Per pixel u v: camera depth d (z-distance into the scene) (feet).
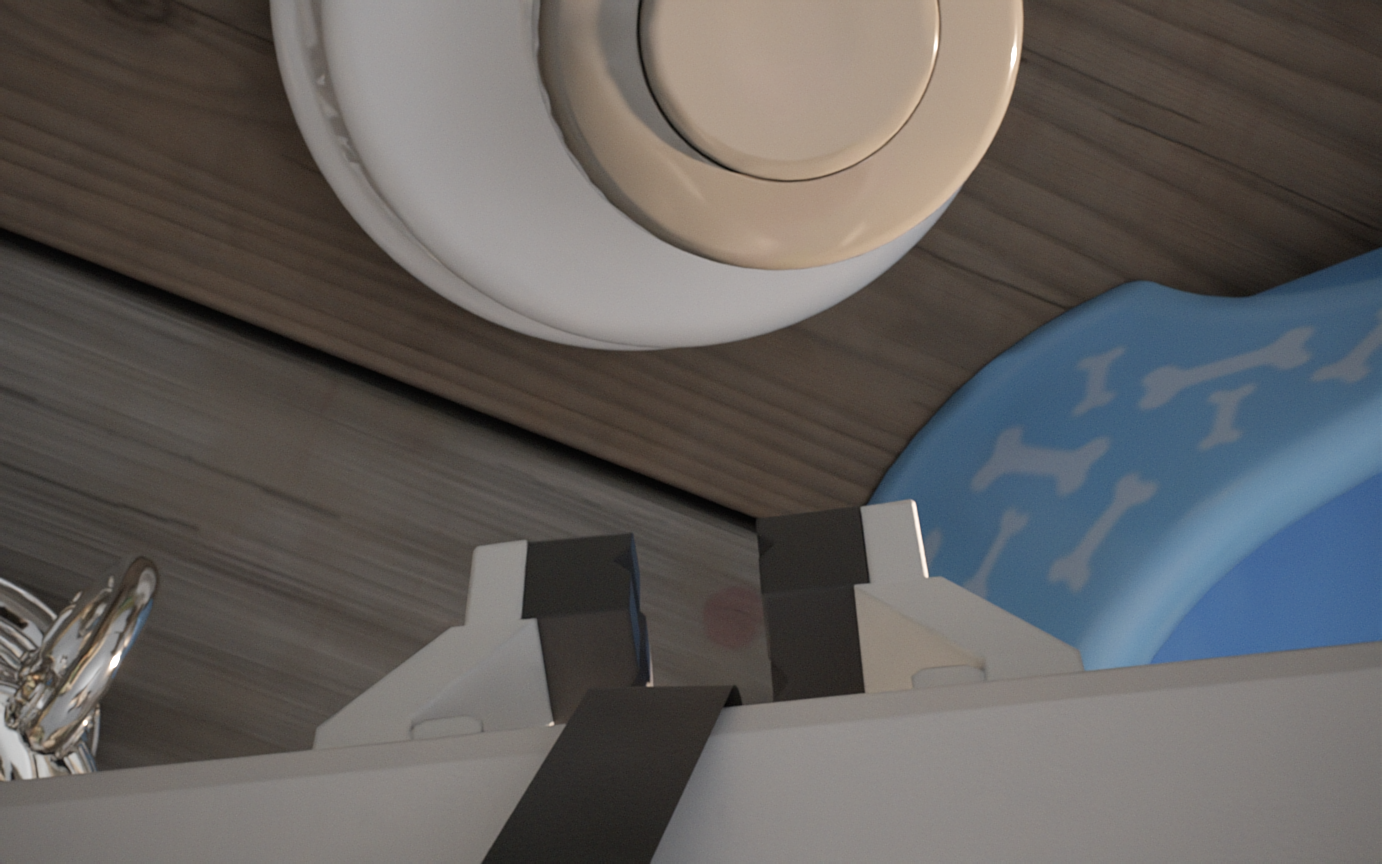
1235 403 1.541
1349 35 1.708
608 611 0.814
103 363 1.619
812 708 0.701
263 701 1.673
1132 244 1.710
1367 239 1.735
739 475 1.696
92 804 0.696
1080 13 1.677
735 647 1.716
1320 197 1.724
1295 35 1.702
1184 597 1.472
